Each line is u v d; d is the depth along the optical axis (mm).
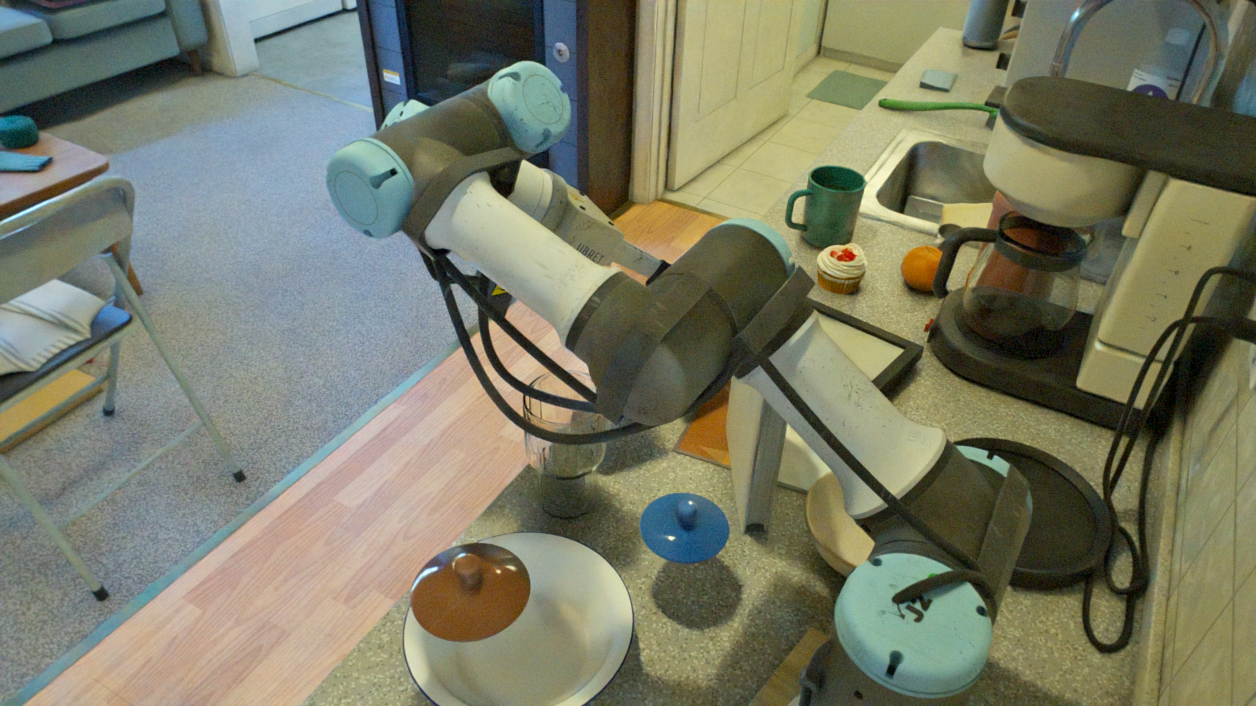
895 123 1646
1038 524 858
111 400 2183
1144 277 887
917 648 502
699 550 742
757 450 779
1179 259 862
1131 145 845
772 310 590
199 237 2909
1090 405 989
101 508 2002
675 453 932
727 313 569
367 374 2414
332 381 2383
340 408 2302
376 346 2511
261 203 3103
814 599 795
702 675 730
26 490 1671
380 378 2403
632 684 720
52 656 1713
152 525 1972
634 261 869
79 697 1650
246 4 4172
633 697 711
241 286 2705
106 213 1658
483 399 2358
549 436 591
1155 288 888
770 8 3423
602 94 2841
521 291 566
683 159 3284
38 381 1667
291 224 3004
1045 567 819
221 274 2750
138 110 3638
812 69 4425
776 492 896
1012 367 1017
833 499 846
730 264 592
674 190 3318
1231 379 844
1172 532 842
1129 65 1543
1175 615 742
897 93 1763
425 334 2566
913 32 4279
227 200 3107
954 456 611
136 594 1830
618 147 3059
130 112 3619
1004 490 619
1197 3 1165
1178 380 1029
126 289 1819
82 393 2046
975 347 1044
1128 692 739
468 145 604
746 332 569
